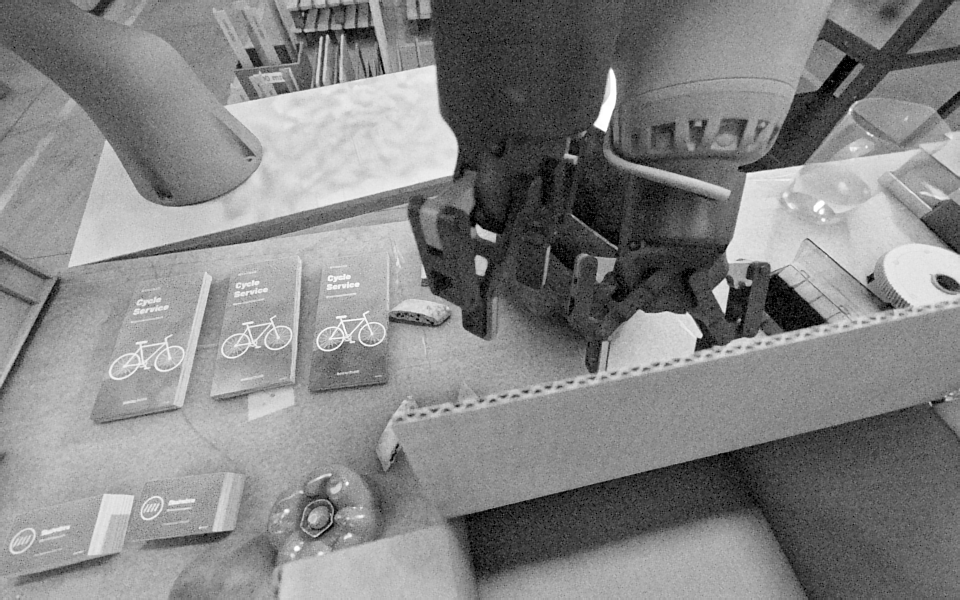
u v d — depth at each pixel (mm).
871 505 267
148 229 624
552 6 111
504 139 139
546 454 154
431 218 142
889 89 2309
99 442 427
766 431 194
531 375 460
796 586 343
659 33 201
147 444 425
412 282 537
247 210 644
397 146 729
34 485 405
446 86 140
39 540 347
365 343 470
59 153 2126
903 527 249
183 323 491
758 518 372
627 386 122
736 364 126
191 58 2678
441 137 741
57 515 357
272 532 294
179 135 586
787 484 337
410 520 381
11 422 441
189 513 356
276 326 486
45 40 446
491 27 116
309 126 769
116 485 403
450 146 726
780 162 1682
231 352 467
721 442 192
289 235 1764
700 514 375
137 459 417
